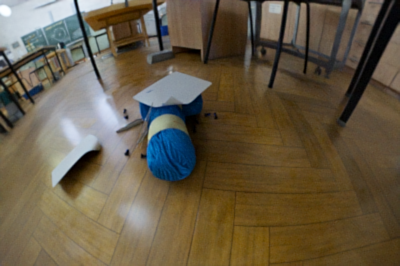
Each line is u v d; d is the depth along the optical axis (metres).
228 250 0.158
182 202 0.218
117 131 0.360
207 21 0.678
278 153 0.276
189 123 0.368
